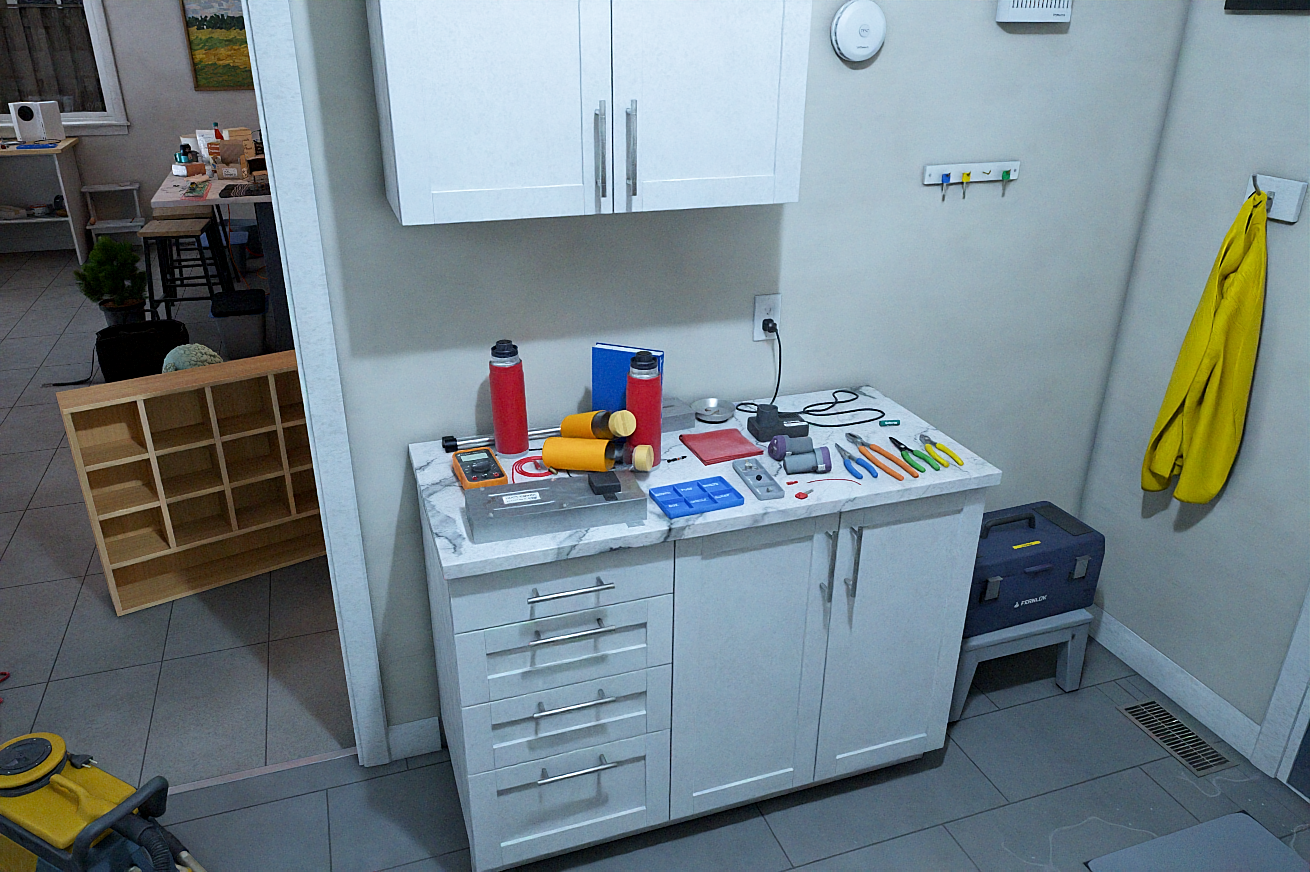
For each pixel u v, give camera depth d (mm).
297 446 3450
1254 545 2474
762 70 1843
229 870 2210
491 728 1945
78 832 1886
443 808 2385
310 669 2880
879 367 2571
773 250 2327
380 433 2178
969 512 2153
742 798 2275
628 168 1822
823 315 2448
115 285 5565
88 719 2672
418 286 2076
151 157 7724
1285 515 2381
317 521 3596
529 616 1867
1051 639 2681
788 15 1809
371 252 2015
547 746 2012
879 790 2451
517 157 1754
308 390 2075
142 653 2945
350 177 1944
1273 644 2460
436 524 1869
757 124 1883
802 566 2063
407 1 1587
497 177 1756
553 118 1748
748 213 2267
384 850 2265
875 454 2179
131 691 2782
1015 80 2365
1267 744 2497
